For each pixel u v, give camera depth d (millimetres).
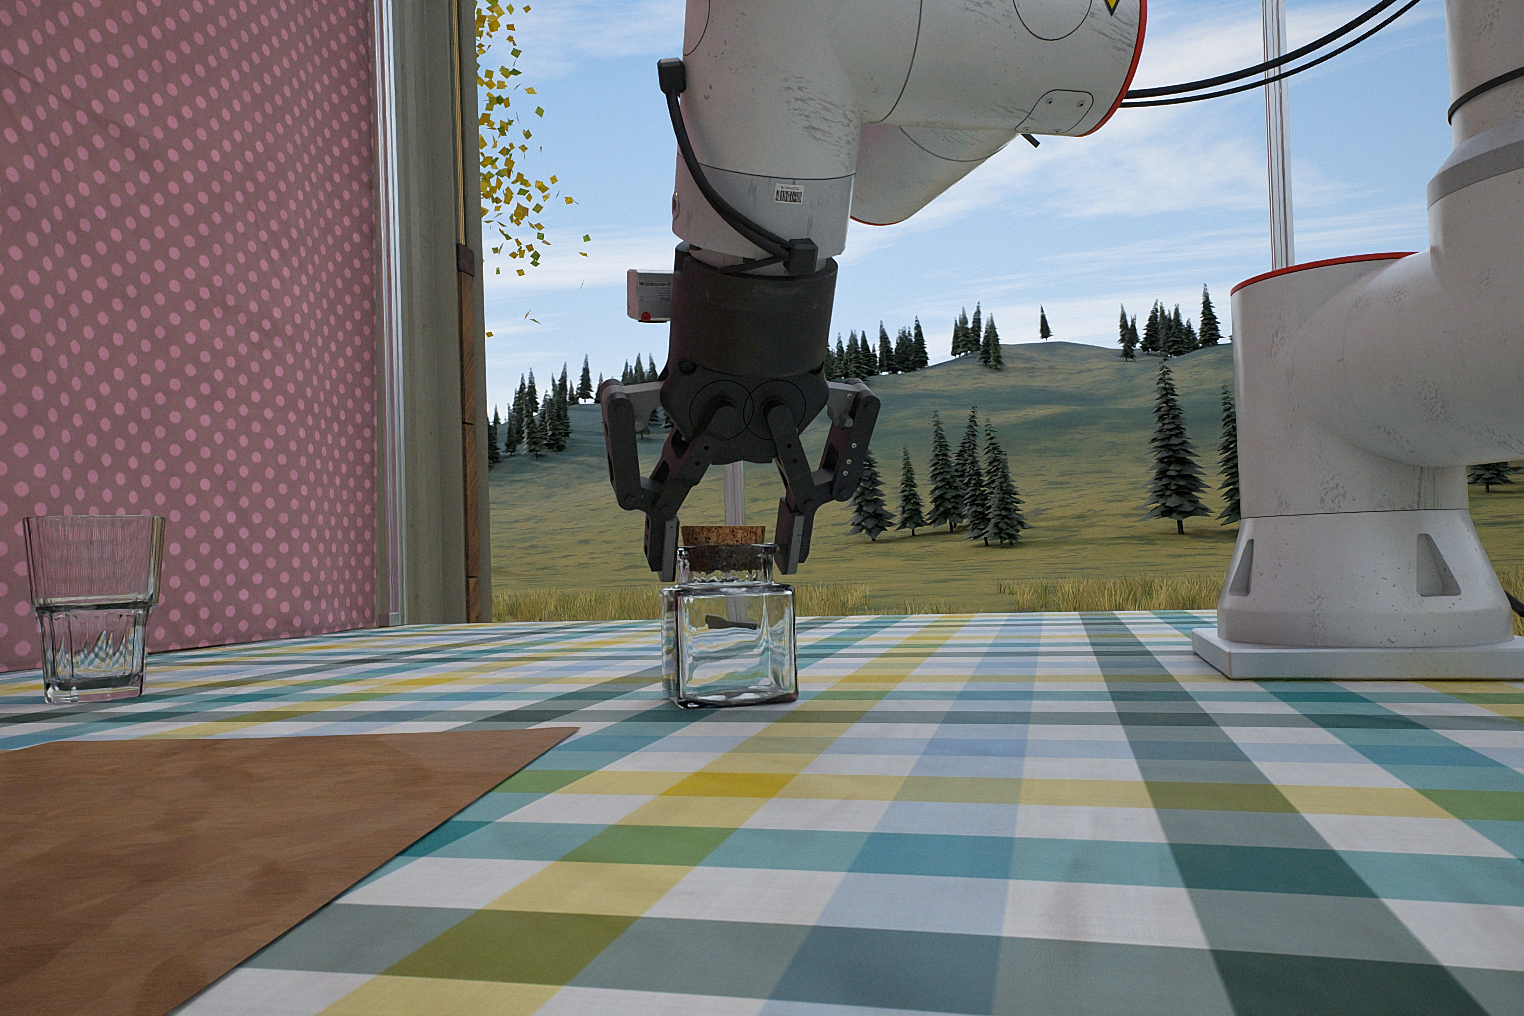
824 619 1264
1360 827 288
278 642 1198
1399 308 556
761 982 195
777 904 238
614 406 505
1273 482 634
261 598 1251
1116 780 352
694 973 200
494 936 224
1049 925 220
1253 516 651
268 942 223
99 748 480
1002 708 516
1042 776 361
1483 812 302
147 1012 190
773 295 473
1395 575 588
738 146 444
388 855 285
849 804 329
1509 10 508
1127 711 496
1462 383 525
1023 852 272
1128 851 271
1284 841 277
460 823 323
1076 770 369
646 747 441
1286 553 621
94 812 355
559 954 213
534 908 241
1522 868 251
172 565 1149
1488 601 591
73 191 1053
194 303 1182
